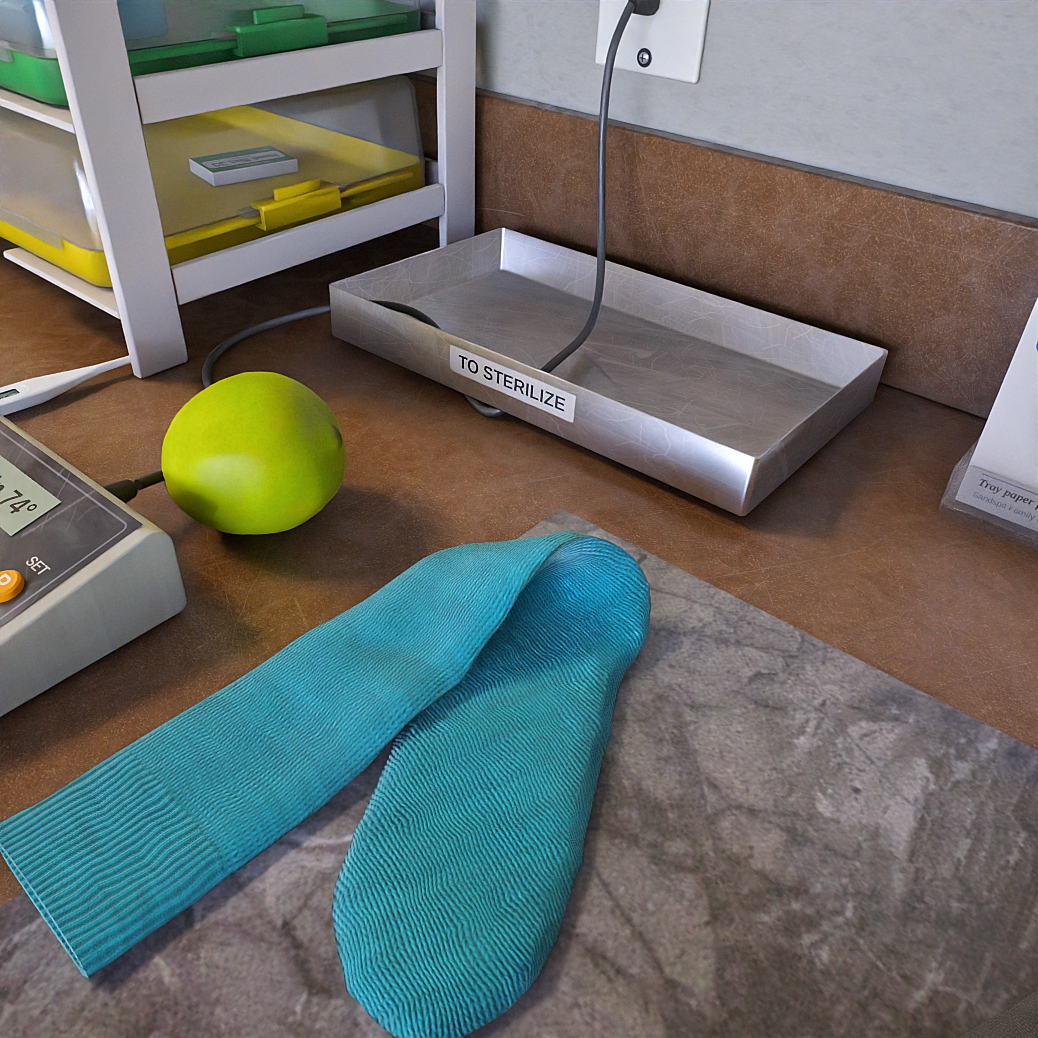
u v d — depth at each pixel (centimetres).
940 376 48.6
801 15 46.5
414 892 24.8
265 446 34.0
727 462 38.7
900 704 32.0
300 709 29.7
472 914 24.3
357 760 28.2
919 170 46.2
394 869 25.3
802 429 40.9
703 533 39.6
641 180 54.9
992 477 40.0
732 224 52.4
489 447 44.4
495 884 25.1
